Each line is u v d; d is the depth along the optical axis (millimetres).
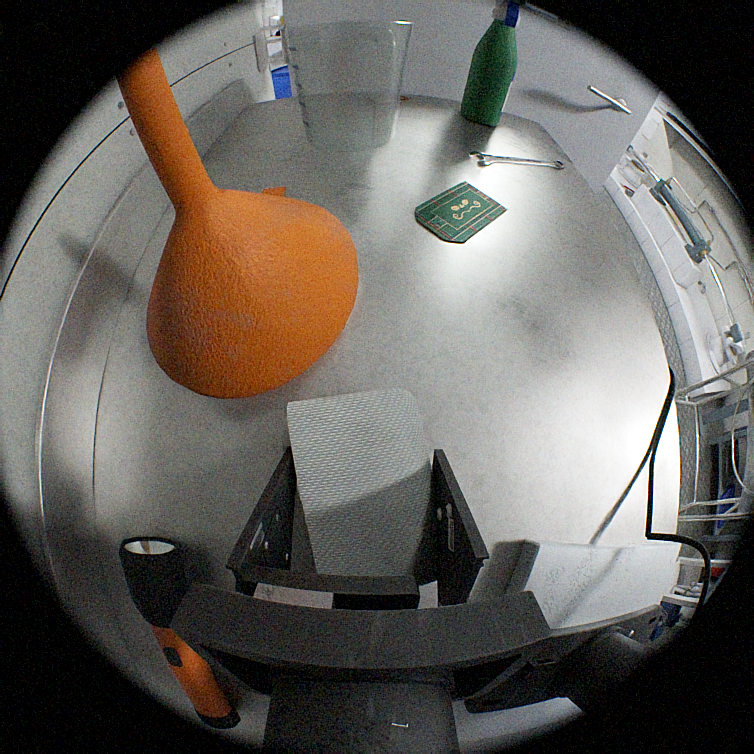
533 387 174
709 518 447
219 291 126
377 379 171
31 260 70
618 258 222
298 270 146
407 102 300
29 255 67
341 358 173
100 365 156
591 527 145
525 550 136
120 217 149
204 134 229
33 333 86
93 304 141
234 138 259
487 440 162
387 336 179
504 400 170
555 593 116
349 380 170
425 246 202
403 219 210
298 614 53
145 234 191
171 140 65
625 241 1559
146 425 153
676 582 691
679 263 1200
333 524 118
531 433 165
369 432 131
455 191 224
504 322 186
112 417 152
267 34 1621
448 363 176
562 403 171
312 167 231
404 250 200
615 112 296
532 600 54
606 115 320
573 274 206
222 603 51
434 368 174
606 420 169
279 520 105
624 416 170
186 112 189
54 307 106
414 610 56
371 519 120
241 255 125
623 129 331
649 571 113
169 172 78
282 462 124
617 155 420
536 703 80
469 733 72
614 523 145
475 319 186
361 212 211
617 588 112
